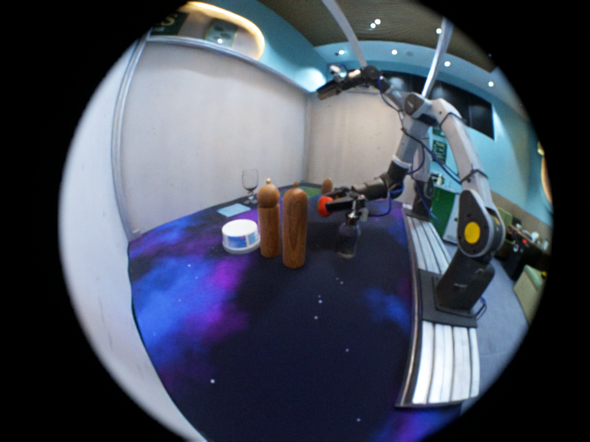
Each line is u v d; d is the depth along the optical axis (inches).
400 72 63.02
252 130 27.63
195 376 3.23
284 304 8.85
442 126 6.07
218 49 10.87
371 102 31.48
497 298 21.77
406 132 10.81
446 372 2.19
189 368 3.48
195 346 4.82
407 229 19.03
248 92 22.43
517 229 25.98
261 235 12.57
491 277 3.52
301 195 10.19
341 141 40.62
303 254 12.25
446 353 3.14
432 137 73.34
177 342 4.53
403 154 12.22
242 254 13.32
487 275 3.73
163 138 13.12
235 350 5.42
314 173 48.55
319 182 49.02
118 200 8.69
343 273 11.89
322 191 35.26
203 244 13.95
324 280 11.12
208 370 3.85
